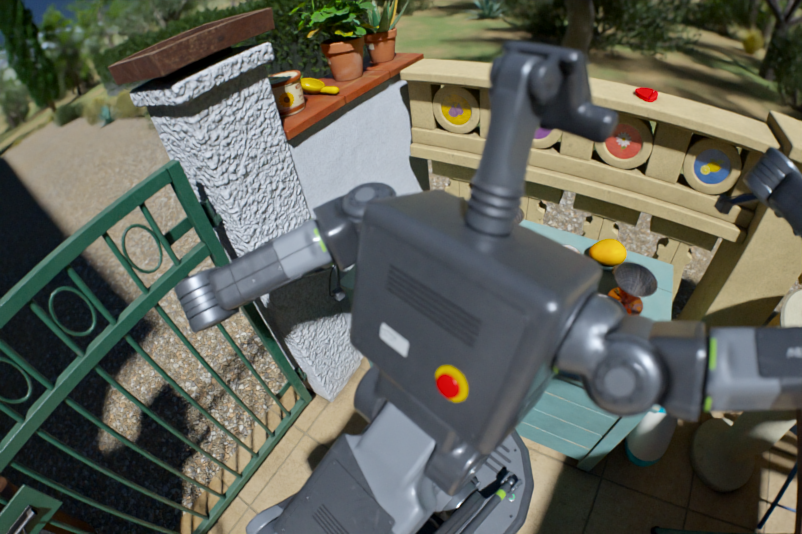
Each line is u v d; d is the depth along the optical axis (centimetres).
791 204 32.0
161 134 71.6
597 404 37.7
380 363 53.6
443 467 52.1
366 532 54.1
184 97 56.0
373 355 54.3
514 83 35.2
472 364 41.0
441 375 43.8
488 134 39.2
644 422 82.8
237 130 70.0
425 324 44.8
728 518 81.5
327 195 103.1
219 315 58.1
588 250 104.3
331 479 60.5
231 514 109.6
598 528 92.5
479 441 43.4
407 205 48.0
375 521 54.3
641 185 91.6
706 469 92.0
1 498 43.0
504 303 36.0
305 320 109.4
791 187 32.1
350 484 58.7
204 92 59.1
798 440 39.4
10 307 43.2
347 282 107.7
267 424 134.1
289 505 62.1
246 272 58.4
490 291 37.0
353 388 141.9
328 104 89.8
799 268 68.6
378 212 46.4
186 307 57.5
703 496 89.5
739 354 27.6
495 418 40.7
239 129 70.4
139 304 66.1
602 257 96.2
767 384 24.4
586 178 100.7
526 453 92.7
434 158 124.7
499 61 36.7
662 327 35.1
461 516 72.9
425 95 113.6
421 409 52.9
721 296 89.9
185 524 106.7
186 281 56.8
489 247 40.4
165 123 67.4
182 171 66.3
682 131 76.4
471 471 52.9
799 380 22.3
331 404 137.9
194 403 85.8
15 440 45.7
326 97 94.3
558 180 104.3
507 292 35.7
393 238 45.0
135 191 59.2
